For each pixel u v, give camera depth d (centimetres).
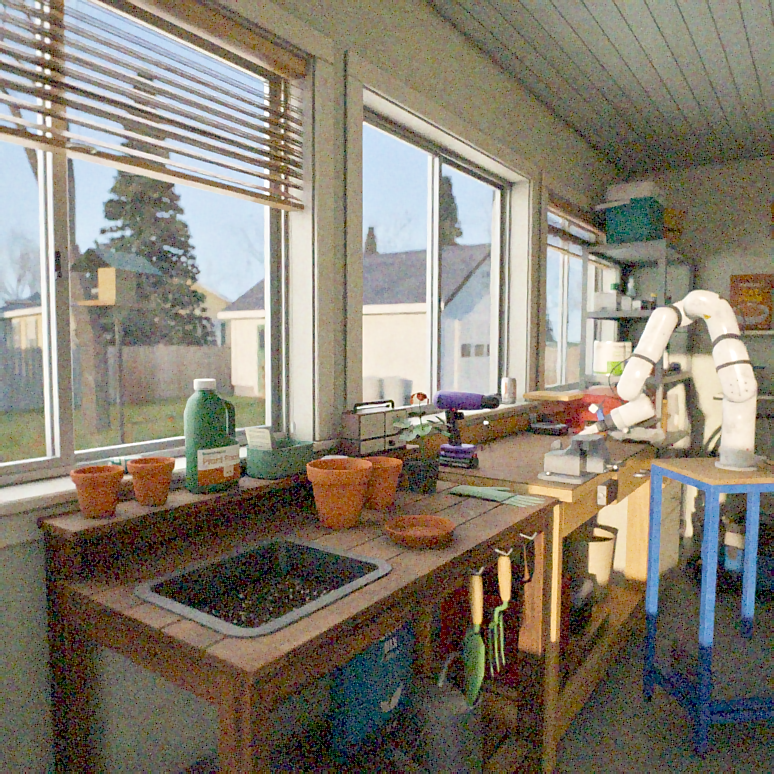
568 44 236.3
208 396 127.4
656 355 206.7
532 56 246.6
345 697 156.2
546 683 177.3
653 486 212.4
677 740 195.7
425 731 143.2
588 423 289.1
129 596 99.2
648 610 215.5
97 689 121.4
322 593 115.9
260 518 144.6
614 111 304.2
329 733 161.2
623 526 282.3
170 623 89.9
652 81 268.7
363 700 158.3
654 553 213.3
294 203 163.6
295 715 169.2
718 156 374.5
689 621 281.5
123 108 124.4
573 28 224.1
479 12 213.9
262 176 154.5
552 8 210.8
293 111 162.2
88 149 117.6
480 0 206.3
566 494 167.9
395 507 155.0
